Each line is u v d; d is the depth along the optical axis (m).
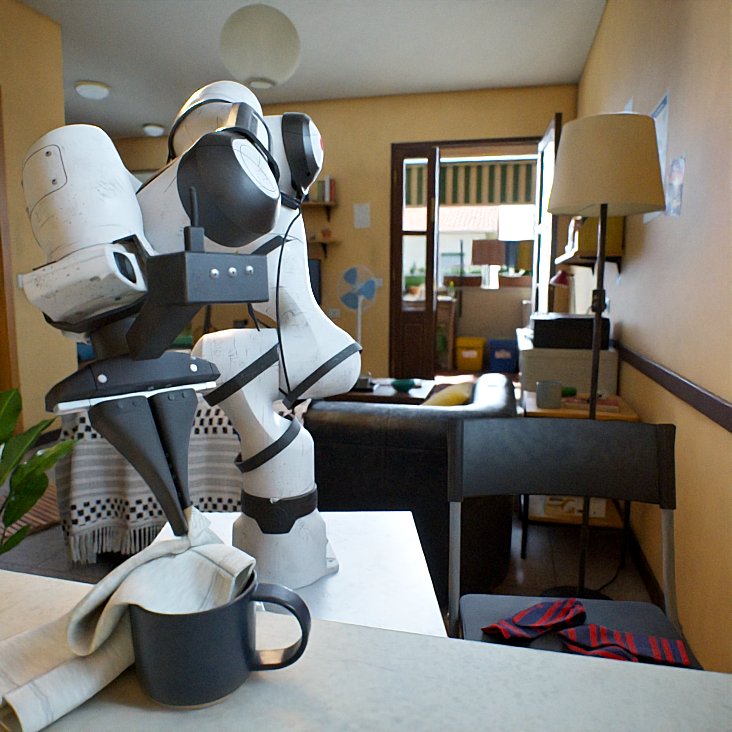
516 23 3.746
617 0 3.048
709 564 1.447
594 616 1.035
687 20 1.783
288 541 0.881
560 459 1.137
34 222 0.466
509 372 6.967
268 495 0.871
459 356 7.098
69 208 0.454
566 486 1.129
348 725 0.381
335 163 5.425
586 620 1.023
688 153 1.751
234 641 0.397
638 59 2.498
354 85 4.984
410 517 1.157
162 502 0.443
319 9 3.576
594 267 3.640
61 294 0.402
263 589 0.419
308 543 0.901
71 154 0.467
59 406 0.412
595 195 1.571
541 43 4.058
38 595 0.536
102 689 0.412
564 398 2.396
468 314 7.387
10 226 3.440
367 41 4.059
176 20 3.720
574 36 3.929
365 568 0.948
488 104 5.042
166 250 0.529
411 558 0.983
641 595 1.967
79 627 0.421
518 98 4.978
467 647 0.465
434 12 3.607
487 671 0.436
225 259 0.372
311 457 0.904
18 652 0.437
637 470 1.101
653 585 1.917
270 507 0.868
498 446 1.140
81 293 0.411
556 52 4.213
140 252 0.452
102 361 0.431
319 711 0.394
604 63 3.458
